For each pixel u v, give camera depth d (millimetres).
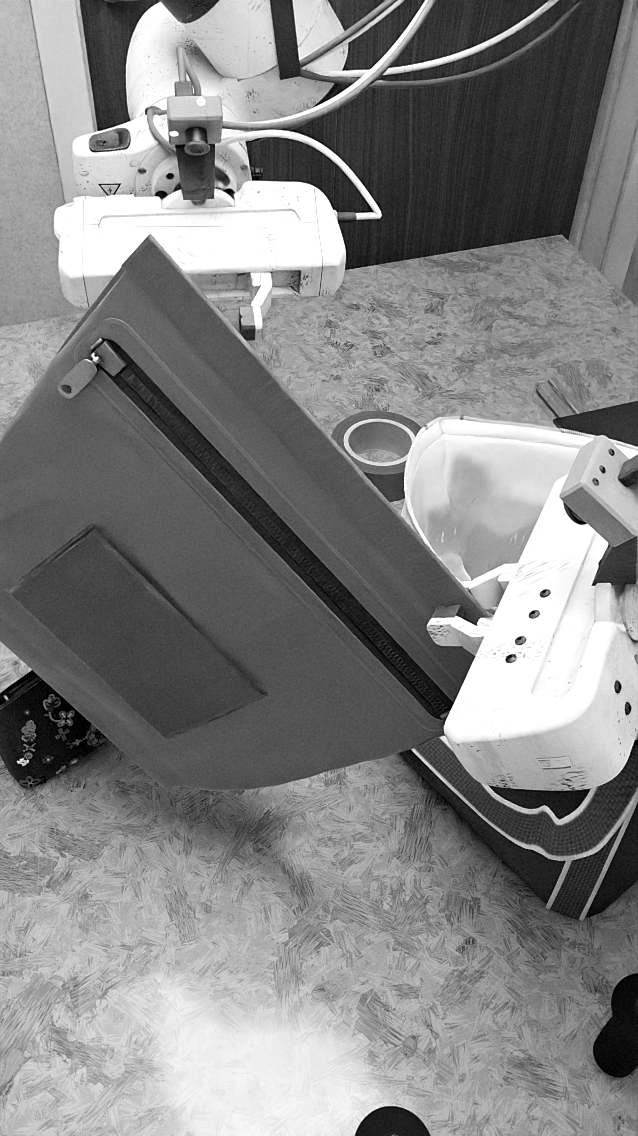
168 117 635
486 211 2042
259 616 588
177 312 483
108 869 832
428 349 1368
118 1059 730
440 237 2049
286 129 774
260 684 624
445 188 1969
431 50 1757
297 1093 717
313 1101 714
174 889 821
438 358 1354
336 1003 761
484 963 785
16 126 1505
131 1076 722
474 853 850
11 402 1264
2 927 795
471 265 1527
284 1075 725
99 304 497
